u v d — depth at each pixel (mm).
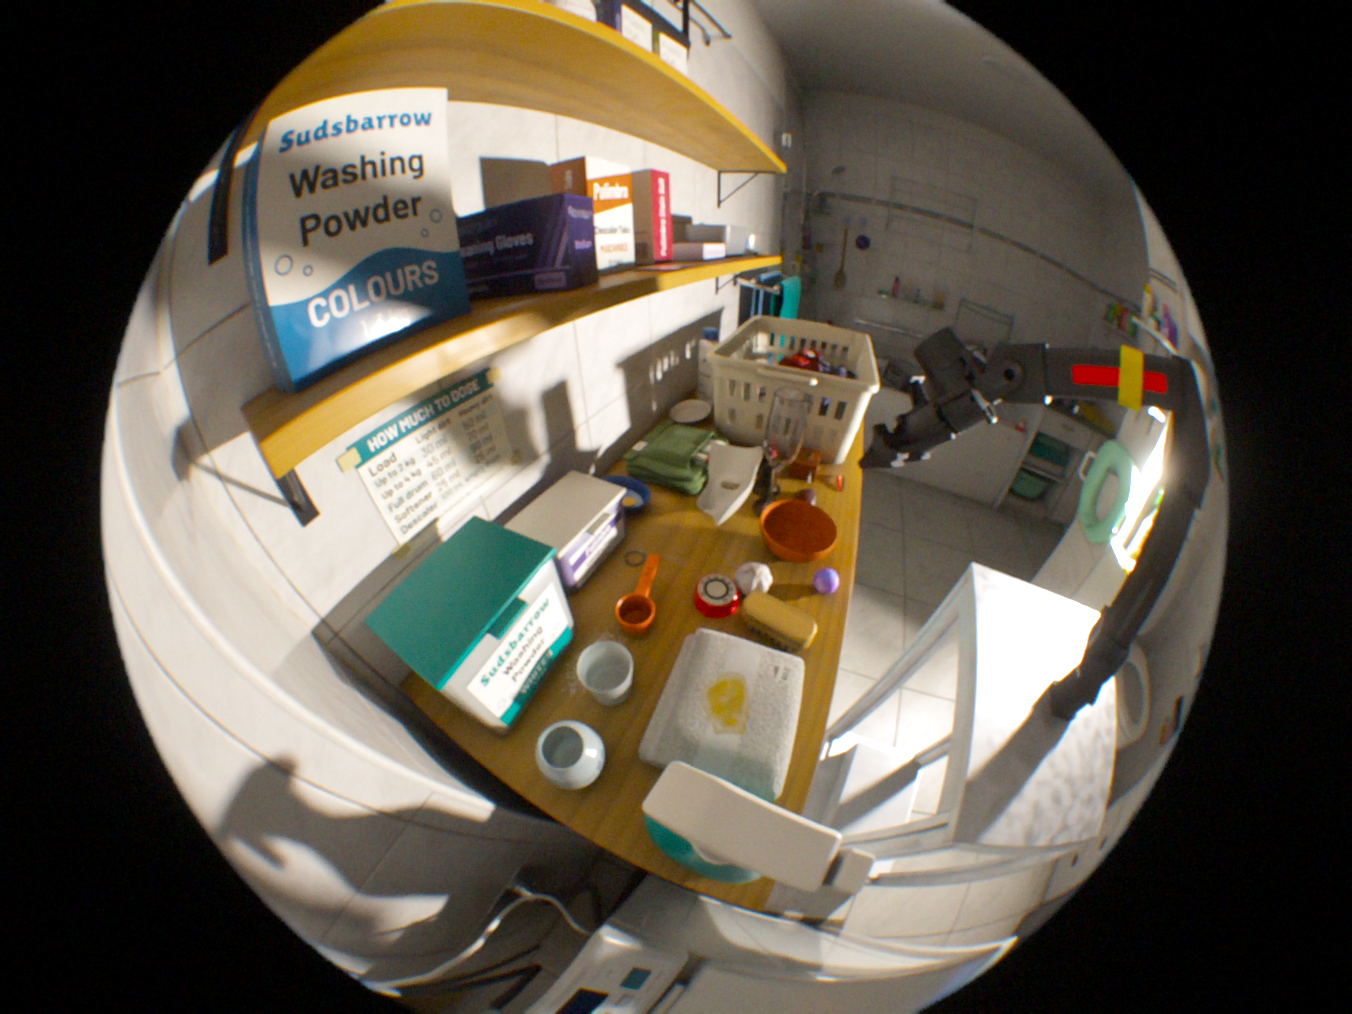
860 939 352
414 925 150
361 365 165
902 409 1898
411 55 88
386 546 345
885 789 690
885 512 1896
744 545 572
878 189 1700
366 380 143
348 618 309
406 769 176
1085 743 200
